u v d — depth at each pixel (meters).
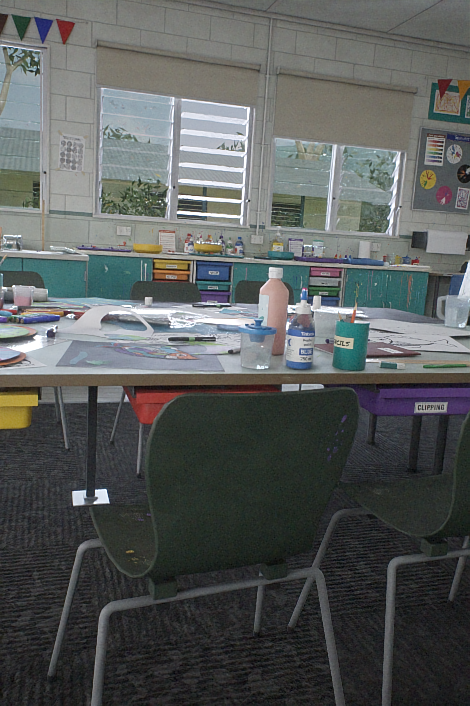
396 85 5.978
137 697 1.256
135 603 0.985
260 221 5.894
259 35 5.572
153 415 1.294
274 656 1.404
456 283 5.896
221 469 0.881
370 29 5.814
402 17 5.472
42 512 2.039
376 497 1.354
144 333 1.729
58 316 1.879
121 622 1.491
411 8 5.260
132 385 1.244
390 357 1.612
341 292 5.661
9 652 1.366
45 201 5.356
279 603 1.609
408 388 1.451
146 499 2.186
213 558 0.949
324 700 1.281
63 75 5.174
